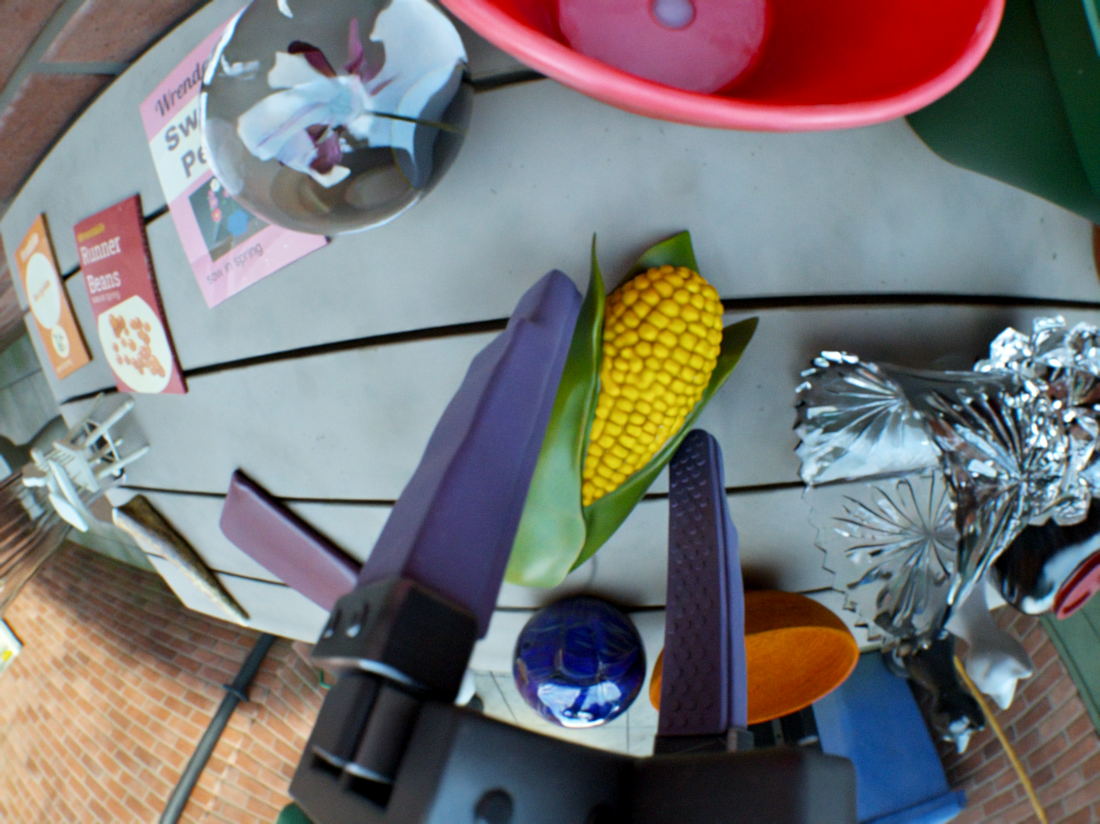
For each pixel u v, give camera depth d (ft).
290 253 0.524
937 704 0.526
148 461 0.823
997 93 0.176
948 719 0.480
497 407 0.234
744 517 0.661
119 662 4.432
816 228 0.443
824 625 0.538
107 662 4.369
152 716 3.712
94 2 0.223
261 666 4.755
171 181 0.479
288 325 0.594
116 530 6.061
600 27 0.350
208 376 0.663
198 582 0.954
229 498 0.798
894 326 0.480
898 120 0.355
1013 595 0.564
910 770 2.939
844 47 0.211
